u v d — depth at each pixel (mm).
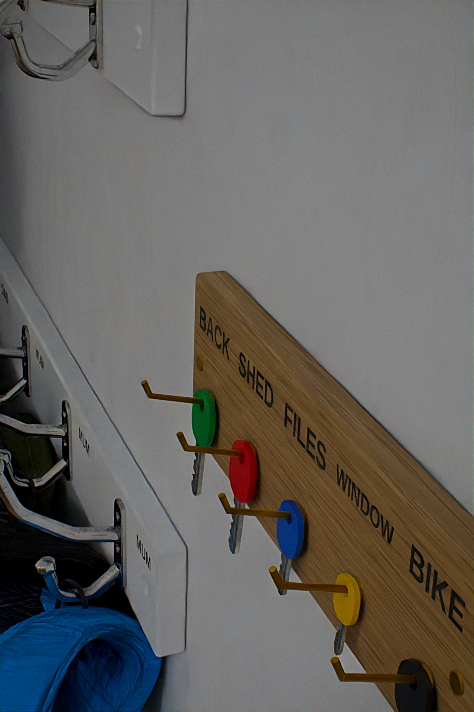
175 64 620
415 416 432
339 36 457
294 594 558
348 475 449
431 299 413
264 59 527
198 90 611
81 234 876
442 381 411
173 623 722
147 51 620
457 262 394
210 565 672
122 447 810
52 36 898
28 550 814
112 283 808
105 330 839
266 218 544
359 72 445
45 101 942
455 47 382
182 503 709
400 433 444
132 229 749
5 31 682
